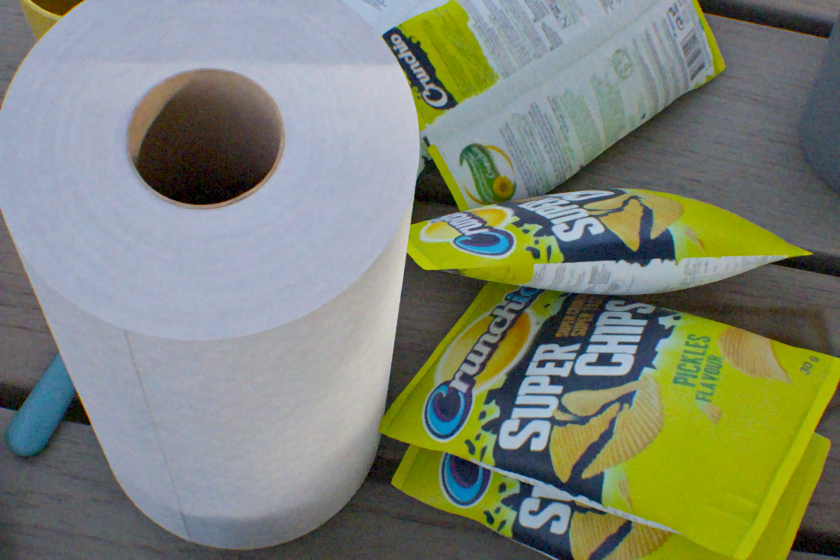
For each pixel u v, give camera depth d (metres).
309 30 0.424
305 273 0.391
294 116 0.411
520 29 0.631
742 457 0.519
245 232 0.395
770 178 0.682
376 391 0.513
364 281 0.399
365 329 0.435
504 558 0.596
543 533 0.570
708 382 0.539
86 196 0.396
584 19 0.639
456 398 0.567
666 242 0.562
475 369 0.575
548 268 0.553
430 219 0.660
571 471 0.530
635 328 0.567
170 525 0.578
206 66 0.416
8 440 0.595
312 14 0.427
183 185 0.471
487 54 0.630
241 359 0.397
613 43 0.647
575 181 0.673
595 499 0.527
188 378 0.407
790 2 0.728
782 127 0.695
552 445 0.536
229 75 0.416
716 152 0.686
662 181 0.677
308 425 0.470
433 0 0.666
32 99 0.408
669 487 0.513
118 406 0.452
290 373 0.420
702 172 0.681
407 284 0.645
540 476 0.538
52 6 0.644
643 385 0.540
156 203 0.397
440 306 0.642
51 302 0.401
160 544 0.588
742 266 0.569
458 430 0.557
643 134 0.687
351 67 0.420
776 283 0.659
